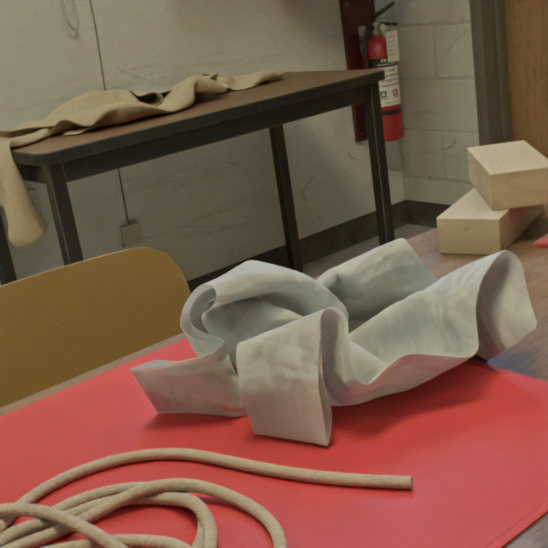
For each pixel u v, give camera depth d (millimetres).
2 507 501
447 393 586
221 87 2441
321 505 482
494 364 620
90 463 550
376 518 464
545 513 448
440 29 3202
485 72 3098
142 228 2840
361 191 3443
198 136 2226
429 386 599
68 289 980
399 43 3378
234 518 482
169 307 1031
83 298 989
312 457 532
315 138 3248
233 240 3082
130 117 2195
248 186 3086
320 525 465
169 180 2876
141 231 2815
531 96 3112
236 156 3032
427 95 3348
